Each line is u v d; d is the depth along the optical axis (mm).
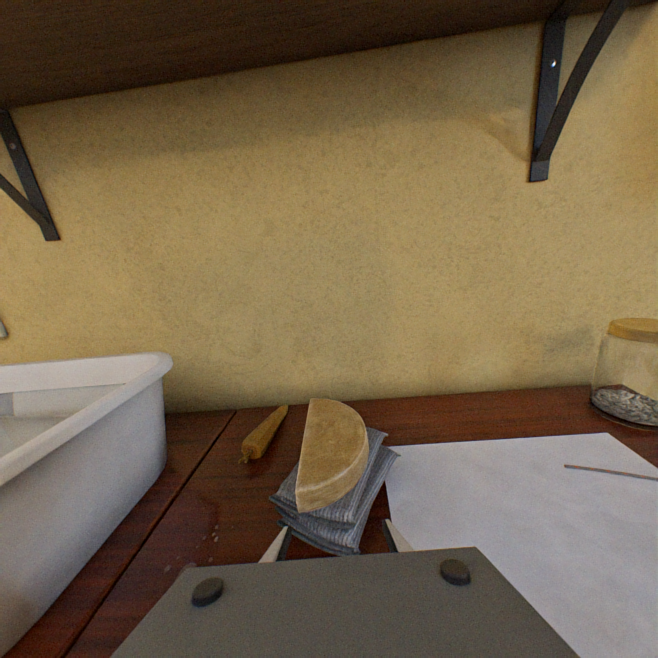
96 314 459
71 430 216
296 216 396
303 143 367
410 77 340
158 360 355
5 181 362
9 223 418
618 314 420
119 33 270
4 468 175
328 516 223
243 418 452
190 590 56
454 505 266
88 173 391
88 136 376
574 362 448
